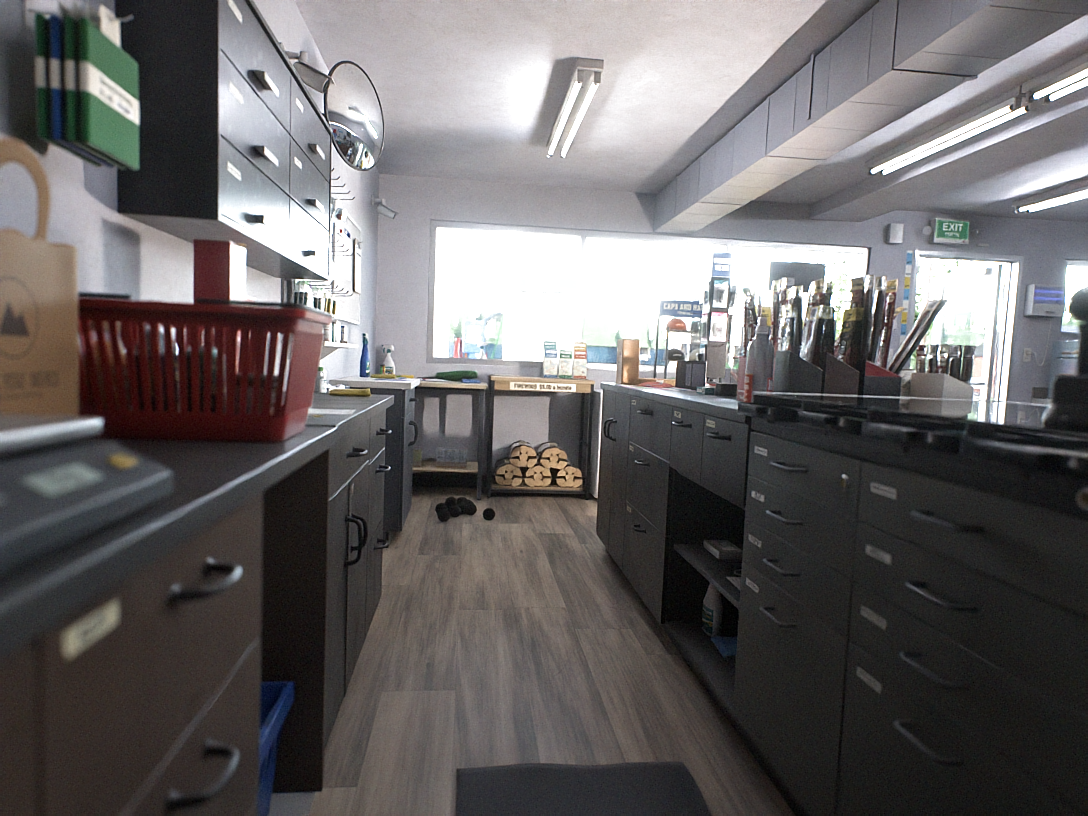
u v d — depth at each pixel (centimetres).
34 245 93.5
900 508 120.2
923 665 113.1
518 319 1044.5
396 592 307.7
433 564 350.9
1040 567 91.0
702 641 242.1
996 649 98.0
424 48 314.2
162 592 67.1
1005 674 96.3
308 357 130.2
